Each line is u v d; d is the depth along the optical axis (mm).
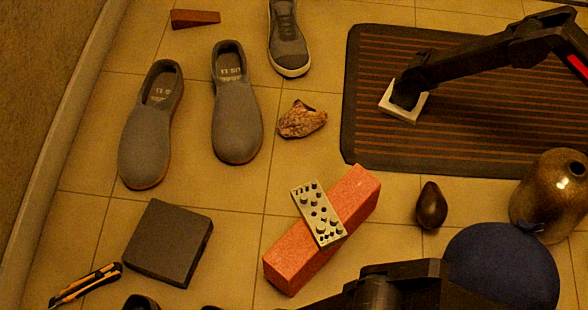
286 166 1109
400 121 1224
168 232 937
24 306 824
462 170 1174
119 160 1000
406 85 1148
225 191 1050
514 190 1131
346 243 1029
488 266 895
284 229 1024
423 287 603
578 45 914
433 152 1188
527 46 936
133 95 1145
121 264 916
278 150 1129
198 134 1117
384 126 1209
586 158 1023
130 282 899
